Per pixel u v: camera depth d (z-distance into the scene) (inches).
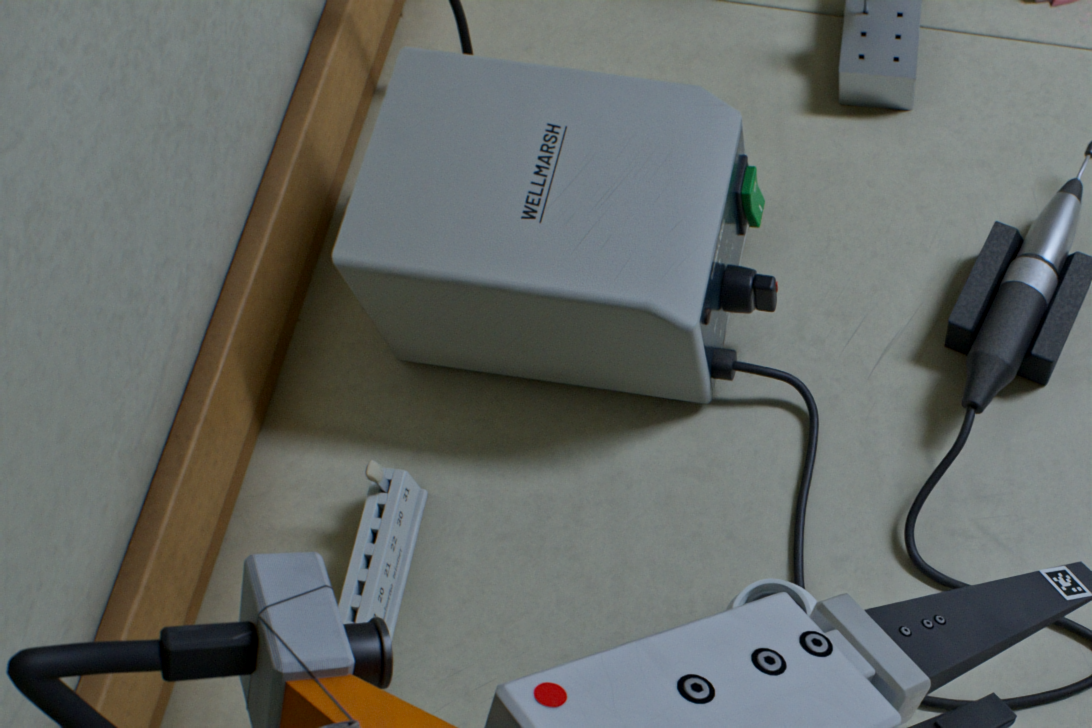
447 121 22.95
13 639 19.60
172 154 21.78
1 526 18.98
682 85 23.34
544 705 9.16
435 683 23.38
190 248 22.70
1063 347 25.93
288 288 25.21
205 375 23.16
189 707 23.14
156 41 20.91
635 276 21.96
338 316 25.85
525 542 24.32
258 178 24.57
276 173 24.61
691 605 23.97
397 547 23.66
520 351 23.98
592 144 22.84
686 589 24.07
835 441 25.14
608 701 9.44
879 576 24.23
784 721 10.03
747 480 24.83
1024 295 24.58
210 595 23.85
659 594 24.03
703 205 22.89
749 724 9.85
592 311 22.14
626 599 23.98
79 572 20.95
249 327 23.98
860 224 26.81
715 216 23.02
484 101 23.11
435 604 23.88
